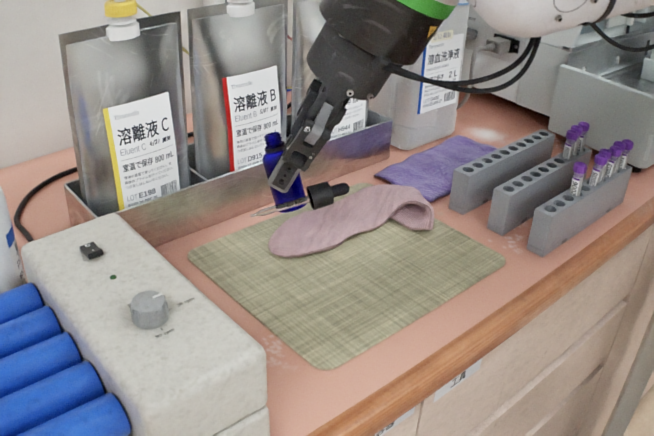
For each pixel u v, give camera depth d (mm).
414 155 911
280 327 602
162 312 434
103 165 654
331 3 534
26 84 839
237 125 741
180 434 400
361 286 660
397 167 877
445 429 693
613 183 782
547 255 723
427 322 618
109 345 418
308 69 798
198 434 412
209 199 731
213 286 654
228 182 739
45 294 483
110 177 664
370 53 532
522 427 895
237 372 413
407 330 607
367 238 737
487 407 753
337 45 549
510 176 840
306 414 514
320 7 550
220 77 712
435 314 629
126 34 617
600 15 401
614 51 1037
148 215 683
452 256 712
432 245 729
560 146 985
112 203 677
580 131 813
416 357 576
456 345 590
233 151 753
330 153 833
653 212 825
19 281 556
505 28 399
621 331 1063
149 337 427
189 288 475
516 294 659
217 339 429
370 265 692
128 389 388
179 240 723
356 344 586
